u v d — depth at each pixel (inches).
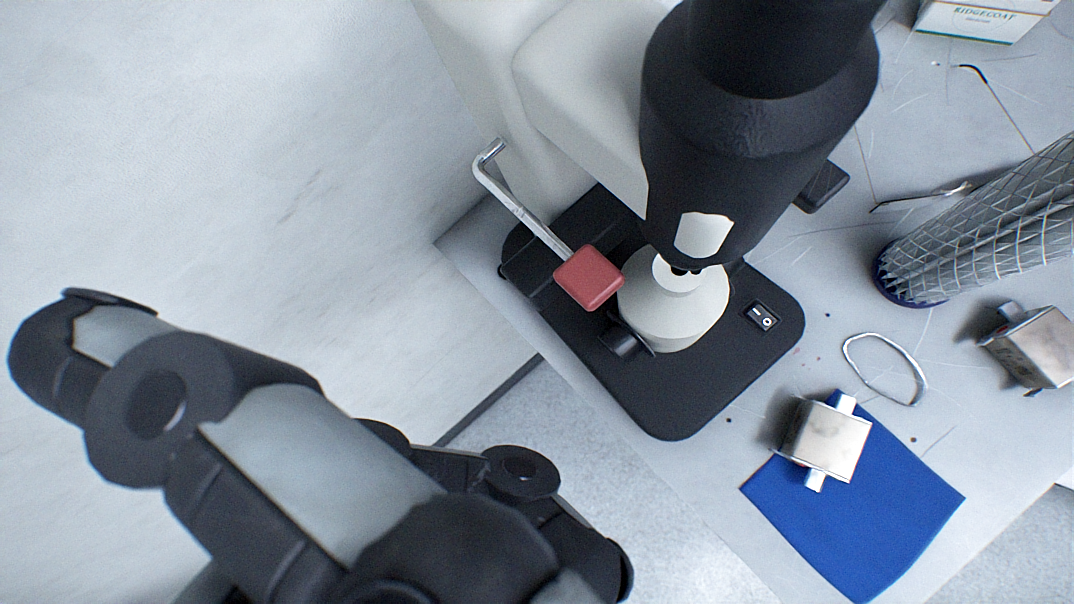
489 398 51.06
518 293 19.00
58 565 19.65
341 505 3.06
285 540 2.96
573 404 52.59
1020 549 43.92
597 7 6.45
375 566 2.78
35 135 8.54
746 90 4.11
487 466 5.67
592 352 16.71
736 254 7.42
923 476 15.61
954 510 15.30
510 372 48.96
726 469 16.57
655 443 17.09
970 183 17.31
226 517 3.08
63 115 8.59
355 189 14.82
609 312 14.81
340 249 16.50
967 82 18.07
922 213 17.34
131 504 19.86
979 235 12.64
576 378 17.97
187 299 13.66
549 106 6.77
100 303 4.39
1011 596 43.31
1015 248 11.88
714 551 47.60
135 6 8.13
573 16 6.48
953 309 16.54
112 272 11.51
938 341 16.40
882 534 15.47
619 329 14.60
